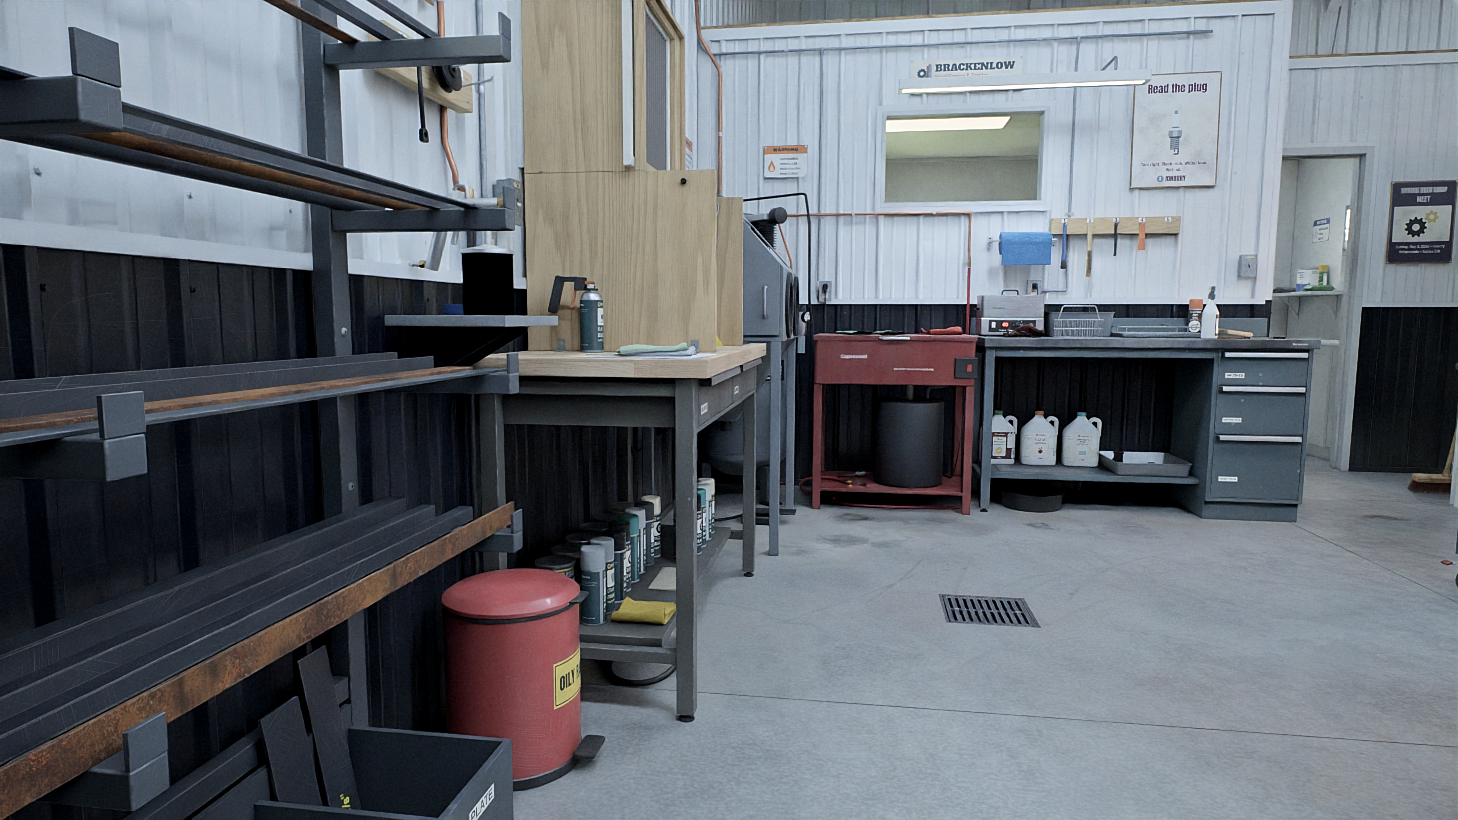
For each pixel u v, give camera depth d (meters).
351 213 1.480
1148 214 4.663
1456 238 5.411
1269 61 4.494
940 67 4.732
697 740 2.028
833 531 4.014
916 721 2.127
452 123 2.041
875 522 4.193
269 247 1.418
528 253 2.442
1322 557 3.599
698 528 2.897
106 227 1.112
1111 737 2.048
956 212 4.783
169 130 0.887
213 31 1.287
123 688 0.842
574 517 2.981
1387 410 5.577
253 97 1.374
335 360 1.405
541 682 1.809
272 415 1.434
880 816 1.721
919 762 1.931
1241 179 4.573
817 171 4.916
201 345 1.276
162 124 0.878
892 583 3.231
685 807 1.751
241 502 1.365
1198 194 4.614
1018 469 4.531
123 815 1.152
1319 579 3.295
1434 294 5.463
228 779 1.274
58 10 1.036
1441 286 5.453
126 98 1.138
